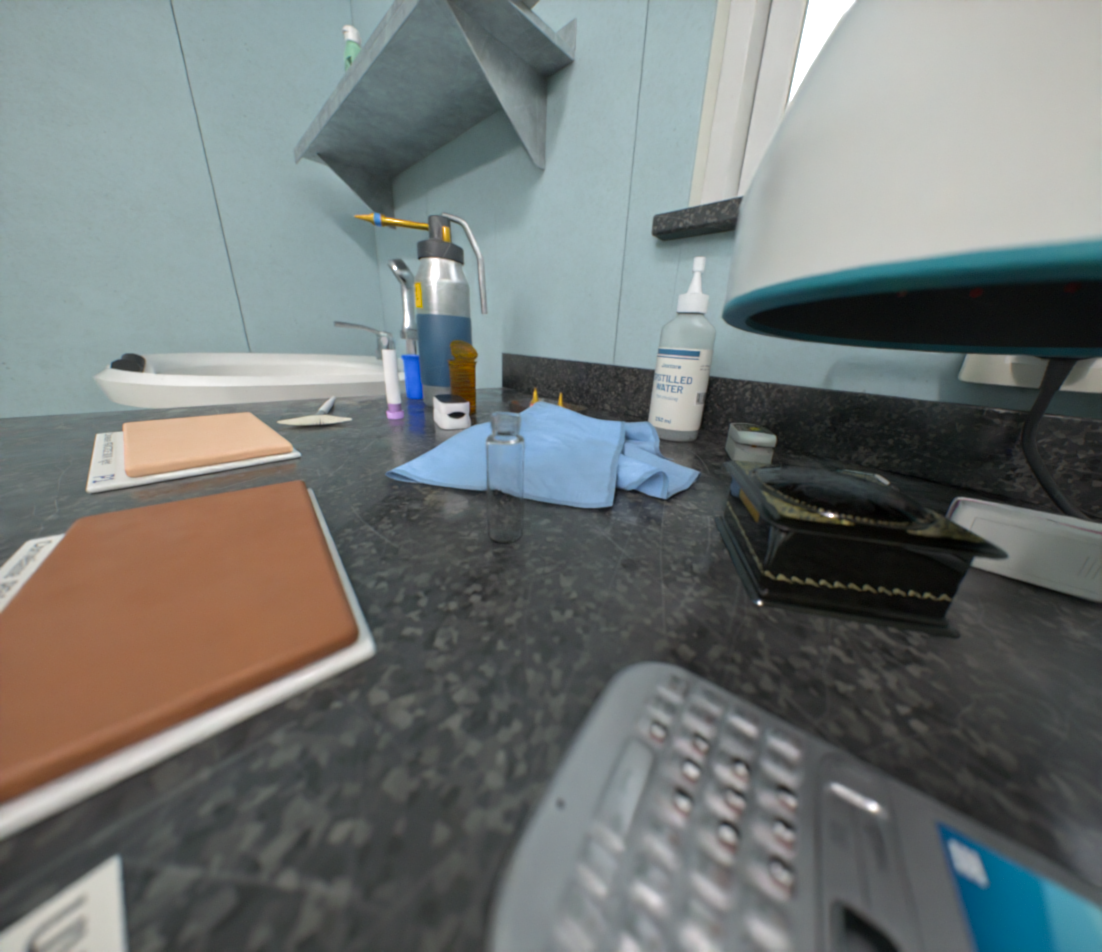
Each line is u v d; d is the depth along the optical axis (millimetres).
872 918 56
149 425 285
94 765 76
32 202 657
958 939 54
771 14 396
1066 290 178
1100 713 107
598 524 199
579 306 575
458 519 194
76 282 712
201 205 804
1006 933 55
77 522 149
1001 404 290
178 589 116
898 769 88
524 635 121
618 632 125
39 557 138
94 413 351
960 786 86
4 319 666
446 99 594
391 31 450
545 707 98
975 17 66
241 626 104
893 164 77
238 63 791
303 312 987
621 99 461
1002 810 82
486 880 66
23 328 683
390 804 76
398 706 96
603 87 475
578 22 482
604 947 51
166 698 83
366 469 255
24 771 69
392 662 108
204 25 745
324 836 71
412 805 76
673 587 150
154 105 725
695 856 61
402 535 176
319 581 124
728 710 86
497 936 52
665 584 152
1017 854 64
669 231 422
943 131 70
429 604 132
